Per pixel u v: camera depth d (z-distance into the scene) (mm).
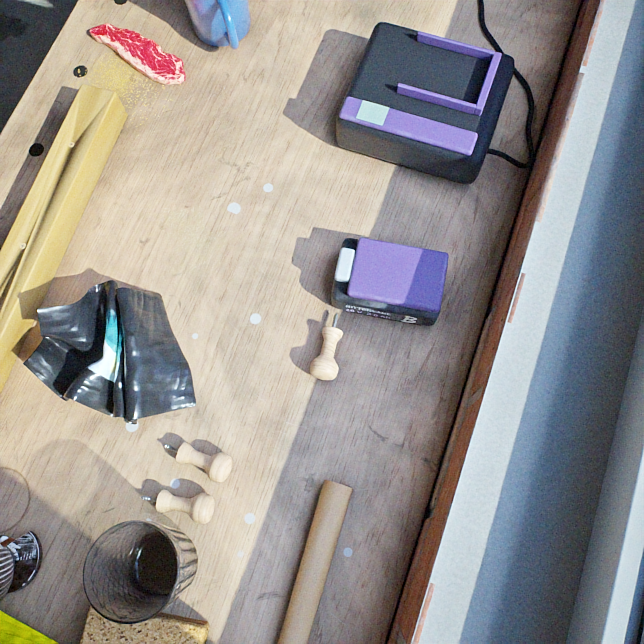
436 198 713
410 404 645
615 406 518
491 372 530
